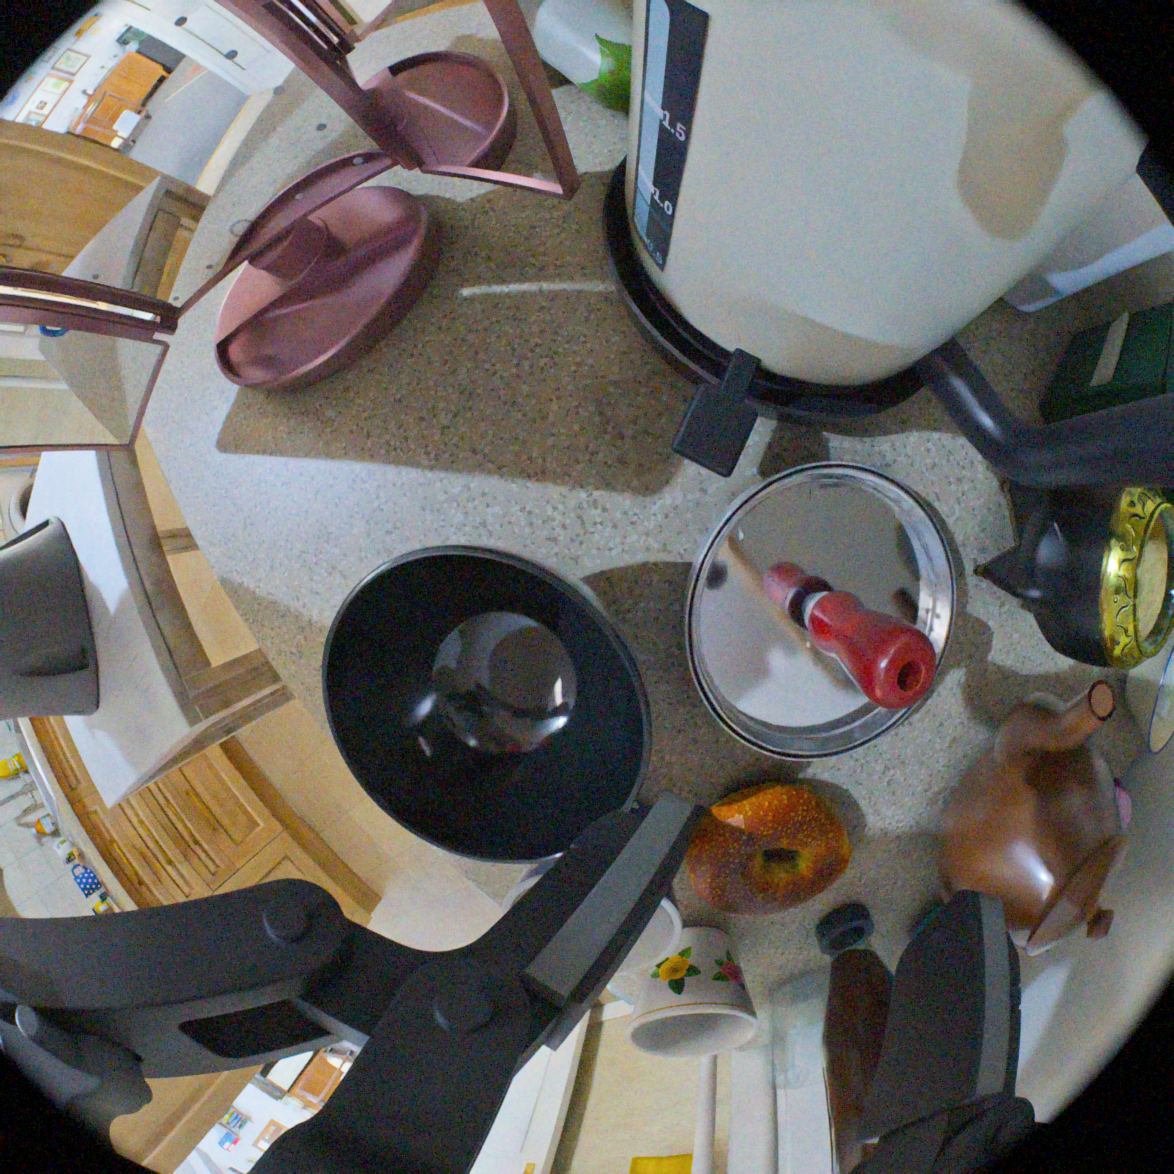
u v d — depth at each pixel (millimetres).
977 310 79
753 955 236
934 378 120
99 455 259
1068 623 99
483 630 201
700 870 202
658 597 212
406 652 190
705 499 201
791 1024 244
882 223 59
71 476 271
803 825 187
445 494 225
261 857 1213
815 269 87
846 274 82
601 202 184
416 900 1492
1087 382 104
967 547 174
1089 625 87
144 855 837
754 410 153
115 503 267
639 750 138
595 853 53
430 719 196
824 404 165
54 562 258
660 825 54
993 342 150
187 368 253
